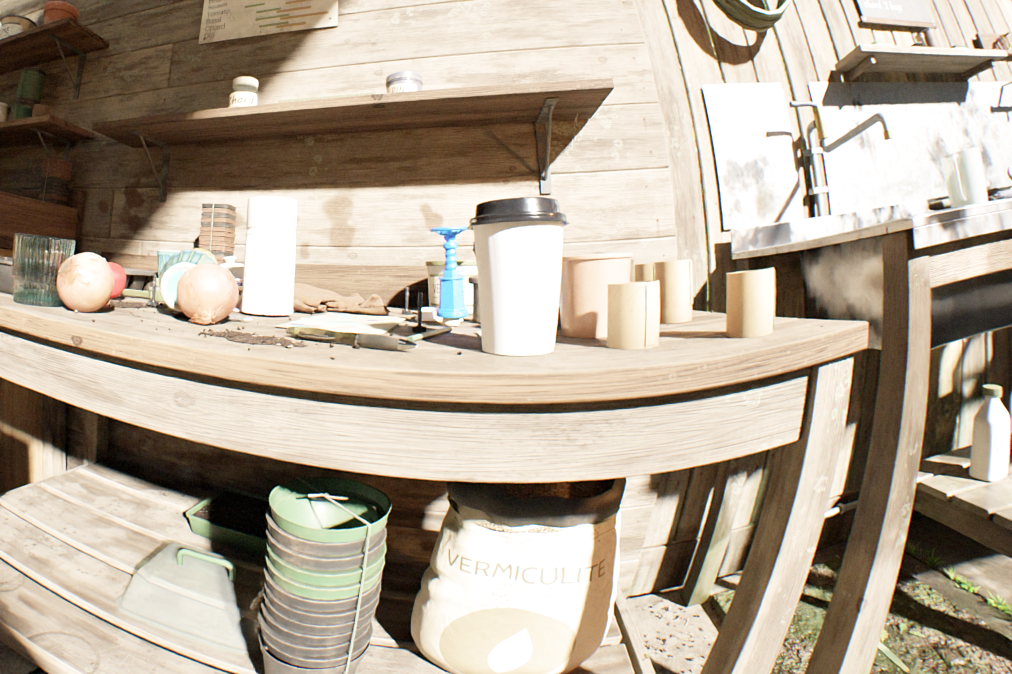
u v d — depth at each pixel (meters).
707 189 0.797
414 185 1.013
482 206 0.385
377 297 0.816
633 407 0.246
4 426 1.037
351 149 1.093
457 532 0.433
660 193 0.782
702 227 0.785
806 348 0.173
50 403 1.165
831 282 0.406
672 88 0.881
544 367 0.282
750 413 0.196
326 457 0.328
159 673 0.362
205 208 1.071
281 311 0.676
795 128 0.696
